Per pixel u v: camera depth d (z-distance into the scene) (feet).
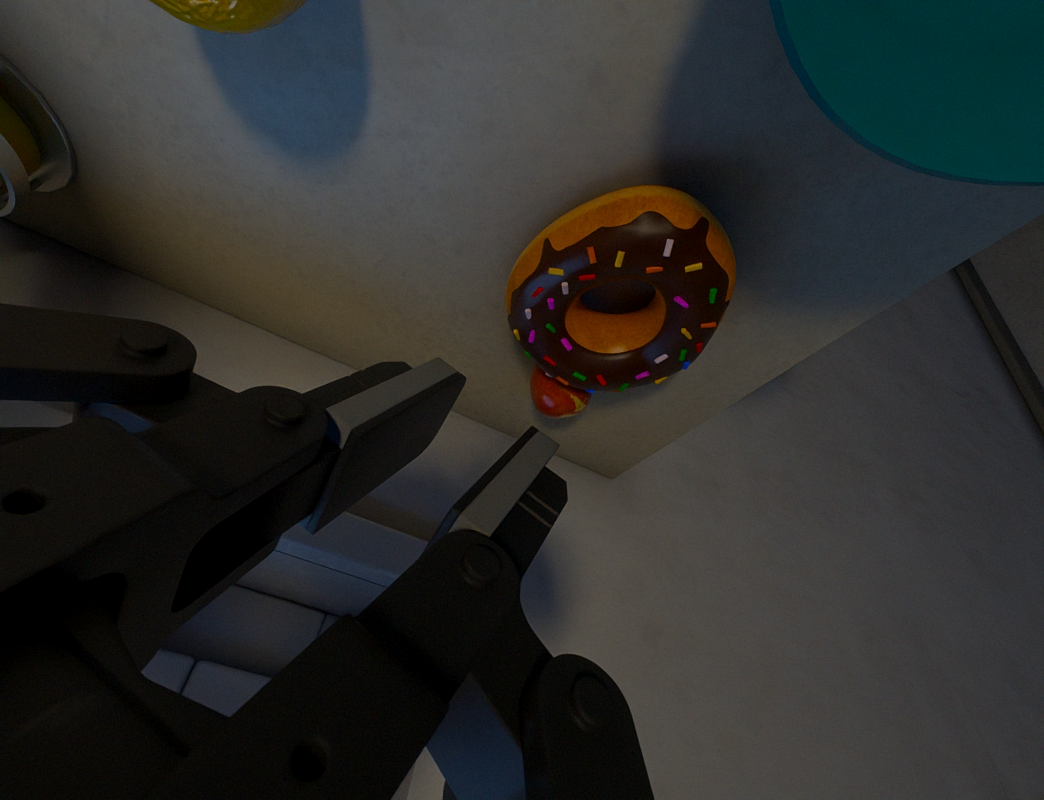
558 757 0.167
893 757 1.282
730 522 1.435
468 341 1.017
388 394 0.287
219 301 1.060
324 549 0.873
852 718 1.286
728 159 0.663
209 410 0.211
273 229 0.888
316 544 0.870
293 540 0.860
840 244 0.724
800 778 1.143
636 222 0.643
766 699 1.204
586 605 1.123
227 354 1.050
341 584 1.001
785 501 1.581
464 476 1.148
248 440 0.209
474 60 0.627
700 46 0.575
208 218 0.895
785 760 1.149
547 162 0.709
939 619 1.622
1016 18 0.459
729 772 1.078
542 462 0.309
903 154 0.421
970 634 1.651
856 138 0.419
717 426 1.615
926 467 2.055
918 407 2.285
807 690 1.268
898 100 0.432
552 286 0.718
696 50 0.579
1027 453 2.535
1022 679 1.651
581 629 1.091
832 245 0.727
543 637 1.047
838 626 1.419
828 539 1.581
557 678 0.191
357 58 0.650
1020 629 1.781
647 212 0.643
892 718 1.342
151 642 0.203
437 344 1.041
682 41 0.575
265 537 0.247
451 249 0.853
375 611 0.177
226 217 0.886
